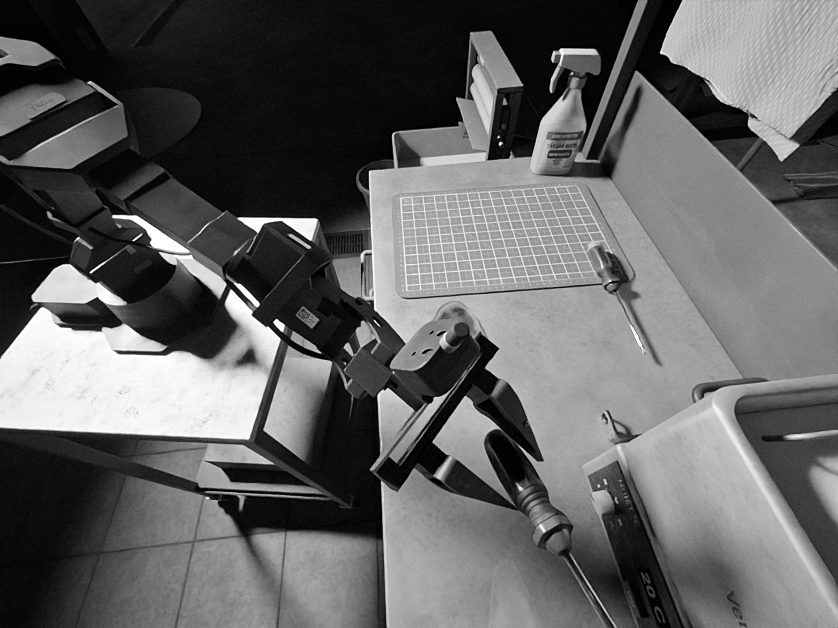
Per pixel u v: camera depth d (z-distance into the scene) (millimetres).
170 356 600
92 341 620
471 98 1281
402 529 458
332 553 1158
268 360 591
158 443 1370
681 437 292
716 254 584
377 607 1078
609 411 536
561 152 812
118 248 529
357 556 1151
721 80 451
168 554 1168
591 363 581
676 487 303
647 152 718
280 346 613
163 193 309
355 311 312
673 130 647
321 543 1174
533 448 315
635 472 360
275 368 596
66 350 611
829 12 342
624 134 782
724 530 259
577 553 438
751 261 527
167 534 1200
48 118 293
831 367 440
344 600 1089
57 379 581
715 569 270
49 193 398
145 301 571
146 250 579
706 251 603
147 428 532
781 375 501
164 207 305
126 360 597
